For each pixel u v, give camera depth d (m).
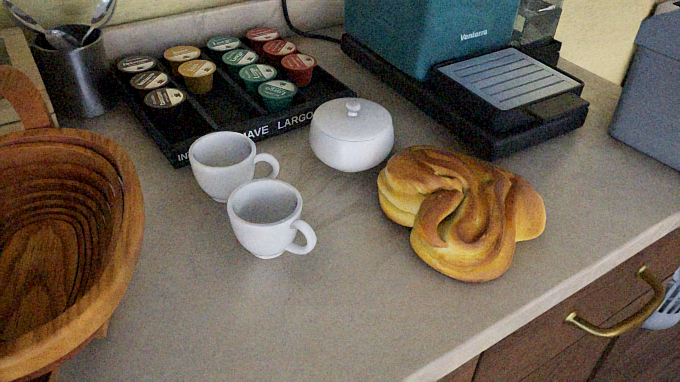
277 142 0.599
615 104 0.692
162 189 0.530
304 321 0.416
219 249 0.471
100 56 0.597
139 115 0.606
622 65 1.520
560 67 0.768
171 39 0.713
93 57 0.588
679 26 0.524
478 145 0.578
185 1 0.732
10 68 0.345
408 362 0.392
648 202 0.543
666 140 0.579
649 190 0.558
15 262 0.369
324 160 0.542
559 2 1.197
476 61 0.637
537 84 0.599
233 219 0.430
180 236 0.481
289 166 0.566
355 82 0.711
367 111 0.553
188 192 0.528
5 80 0.330
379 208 0.520
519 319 0.439
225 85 0.666
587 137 0.630
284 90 0.621
